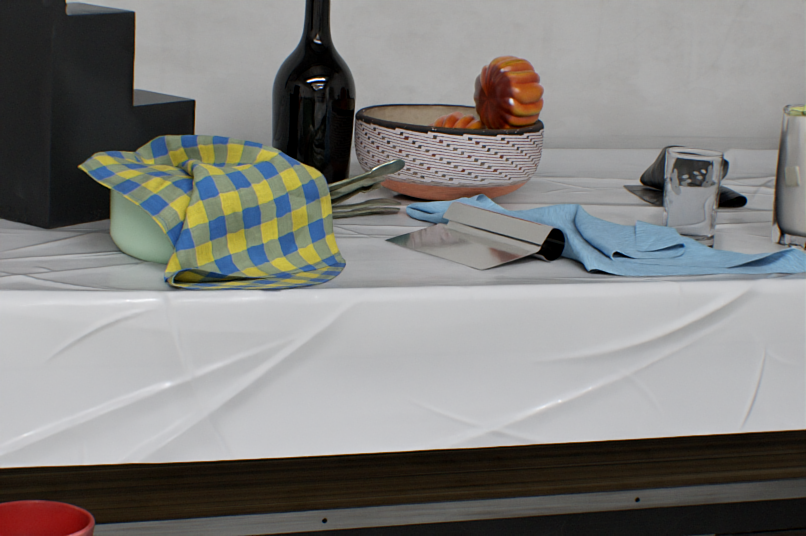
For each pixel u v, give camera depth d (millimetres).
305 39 2059
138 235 1650
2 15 1778
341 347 1542
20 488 1940
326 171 2063
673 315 1632
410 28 2351
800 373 1696
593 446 2194
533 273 1702
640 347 1631
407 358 1565
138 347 1481
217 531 1889
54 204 1784
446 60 2377
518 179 2026
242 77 2293
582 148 2442
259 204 1626
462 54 2382
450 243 1789
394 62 2354
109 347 1473
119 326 1470
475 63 2391
